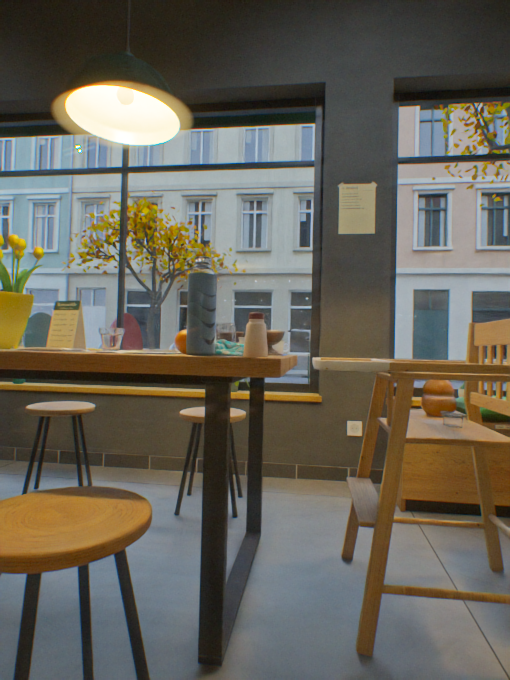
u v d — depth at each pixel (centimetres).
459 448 201.2
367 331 250.7
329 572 147.9
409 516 200.4
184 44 270.2
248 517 172.9
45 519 75.8
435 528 187.4
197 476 254.9
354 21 256.4
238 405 259.7
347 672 102.0
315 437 253.1
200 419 194.0
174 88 270.3
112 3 277.5
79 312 142.1
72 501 84.7
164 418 265.6
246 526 173.0
